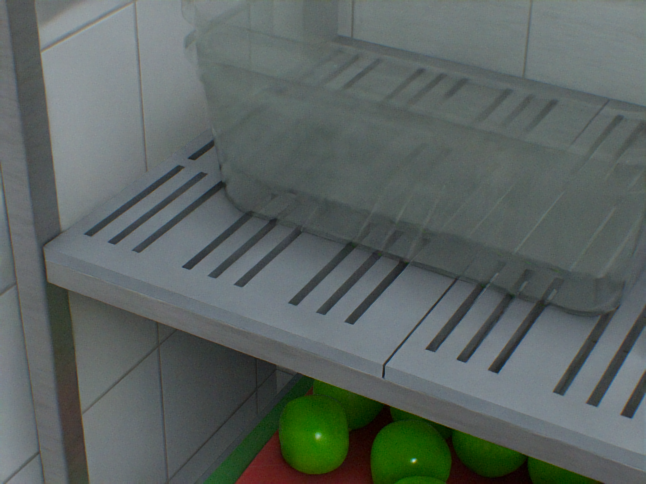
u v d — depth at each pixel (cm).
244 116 121.8
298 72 130.3
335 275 99.1
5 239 112.3
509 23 129.5
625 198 109.7
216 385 156.0
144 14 121.6
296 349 93.3
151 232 104.0
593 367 89.7
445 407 88.6
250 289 97.3
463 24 132.2
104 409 134.7
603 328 141.2
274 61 146.5
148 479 147.3
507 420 86.4
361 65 132.0
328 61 134.4
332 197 109.6
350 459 131.7
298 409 126.7
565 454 85.3
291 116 121.9
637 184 111.7
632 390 87.6
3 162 99.2
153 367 141.3
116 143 123.3
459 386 87.7
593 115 123.0
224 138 119.6
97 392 132.5
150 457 146.3
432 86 129.6
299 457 125.9
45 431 113.3
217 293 96.8
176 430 150.1
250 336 95.0
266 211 107.1
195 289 97.2
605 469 84.2
